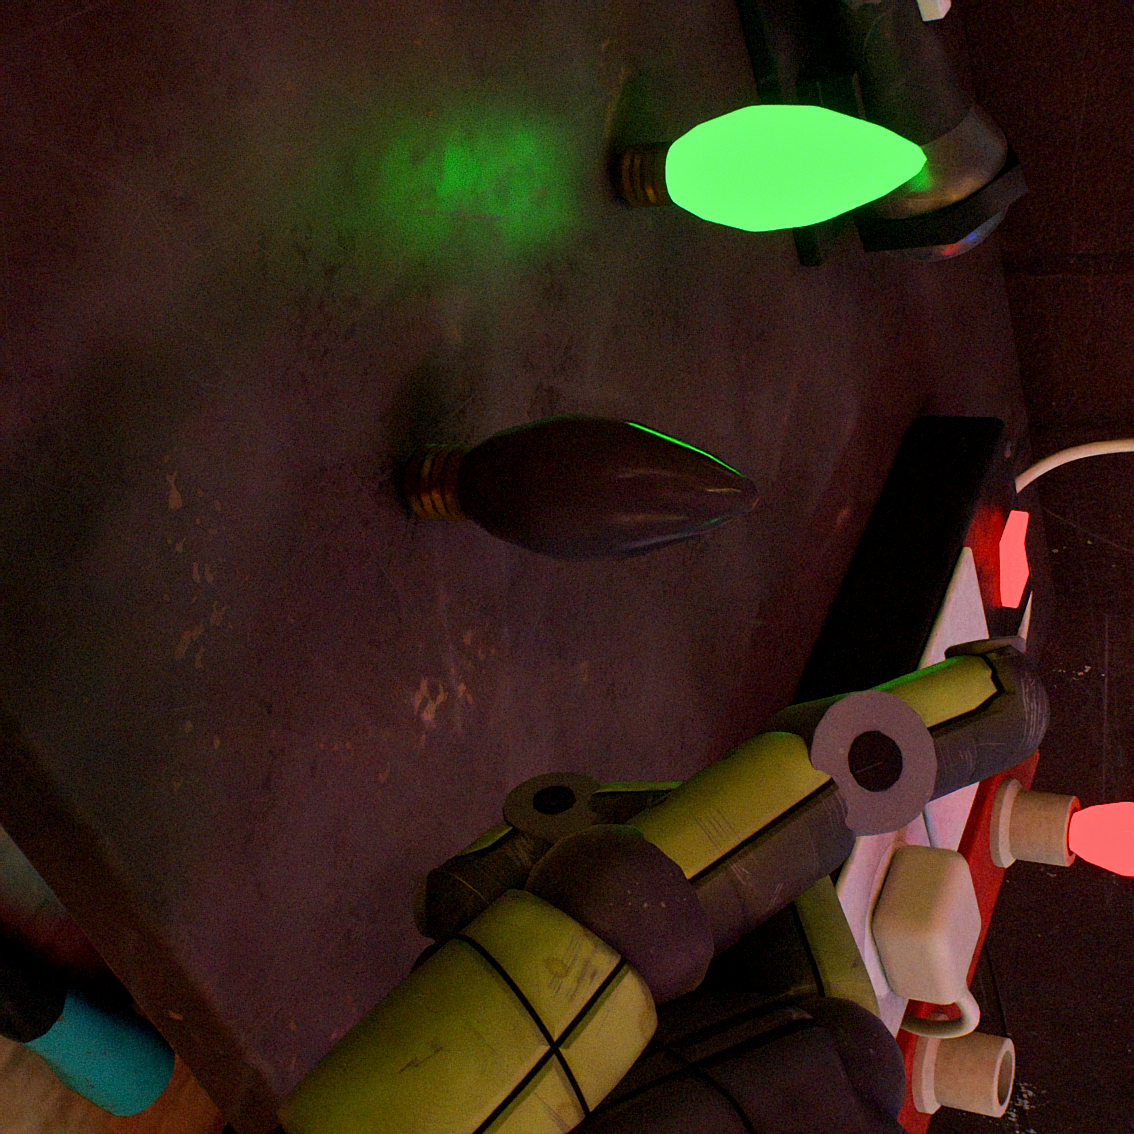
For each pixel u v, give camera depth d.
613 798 0.232
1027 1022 1.168
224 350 0.316
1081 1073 1.185
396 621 0.370
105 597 0.294
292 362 0.333
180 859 0.315
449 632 0.388
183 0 0.301
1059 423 0.808
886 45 0.510
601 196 0.436
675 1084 0.177
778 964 0.197
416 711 0.379
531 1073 0.172
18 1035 0.631
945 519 0.612
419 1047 0.174
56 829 0.298
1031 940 1.101
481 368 0.393
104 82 0.286
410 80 0.361
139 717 0.303
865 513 0.623
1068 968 1.106
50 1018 0.634
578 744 0.445
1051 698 0.939
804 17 0.523
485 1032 0.174
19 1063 0.663
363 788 0.363
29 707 0.280
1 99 0.267
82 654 0.290
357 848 0.363
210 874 0.322
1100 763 0.959
